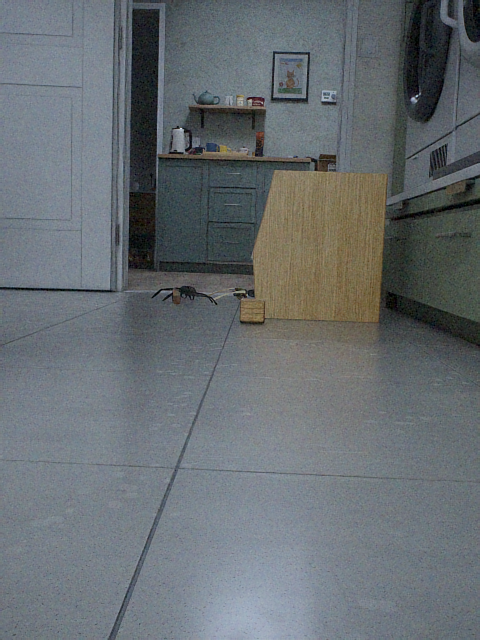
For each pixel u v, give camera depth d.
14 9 2.590
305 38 5.099
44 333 1.475
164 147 5.241
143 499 0.540
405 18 2.386
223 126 5.204
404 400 0.935
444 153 1.864
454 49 1.796
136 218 7.764
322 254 1.922
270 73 5.141
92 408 0.828
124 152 2.740
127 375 1.042
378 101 2.666
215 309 2.171
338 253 1.920
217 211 4.867
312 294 1.938
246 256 4.899
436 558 0.453
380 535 0.487
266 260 1.933
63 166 2.678
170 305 2.256
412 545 0.472
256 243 1.929
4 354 1.191
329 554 0.454
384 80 2.656
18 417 0.774
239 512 0.521
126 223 2.806
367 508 0.538
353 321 1.941
